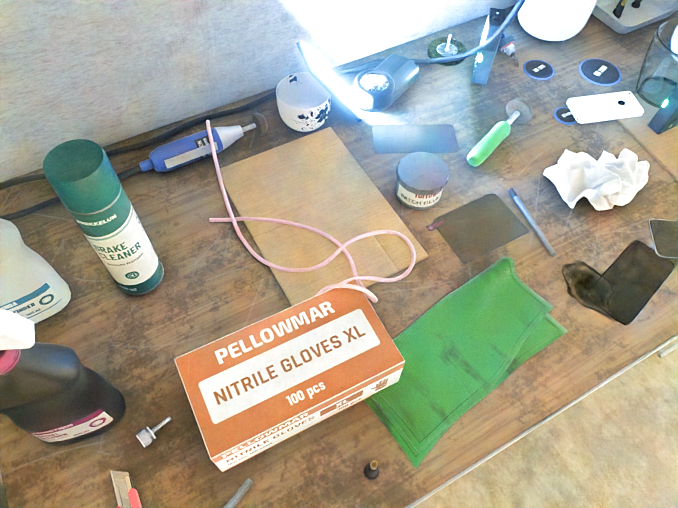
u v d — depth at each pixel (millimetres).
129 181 832
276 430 574
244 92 936
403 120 919
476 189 839
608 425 1535
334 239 769
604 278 754
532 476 1455
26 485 592
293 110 840
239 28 834
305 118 851
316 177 839
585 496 1431
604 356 691
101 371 665
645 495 1435
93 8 702
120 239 620
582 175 833
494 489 1435
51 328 695
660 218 816
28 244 764
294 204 809
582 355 691
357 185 832
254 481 599
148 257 684
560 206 824
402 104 941
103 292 725
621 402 1573
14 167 822
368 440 627
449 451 622
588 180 834
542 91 968
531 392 662
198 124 903
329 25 917
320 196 819
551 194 837
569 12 979
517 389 664
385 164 863
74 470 601
